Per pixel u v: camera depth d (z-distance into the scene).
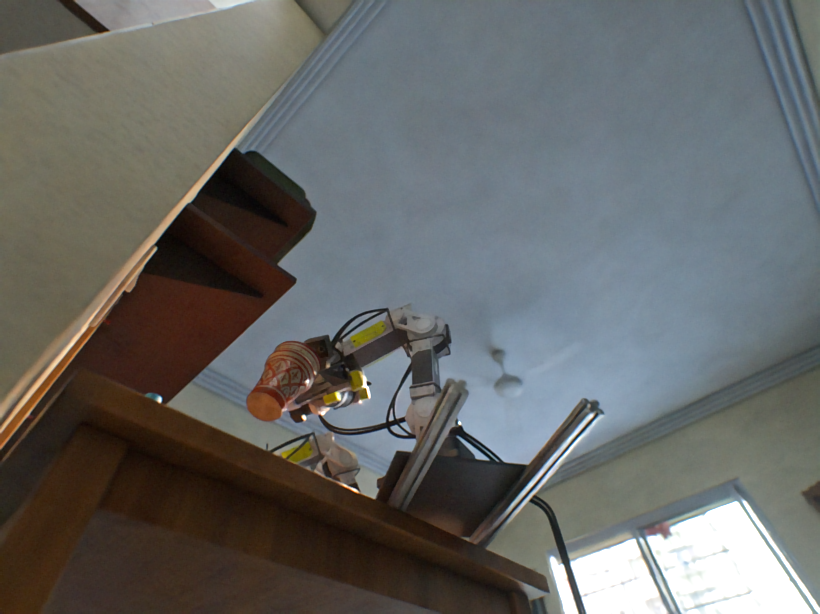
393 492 0.548
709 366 3.479
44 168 0.291
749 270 2.881
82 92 0.363
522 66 2.044
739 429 3.520
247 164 0.991
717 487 3.426
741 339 3.299
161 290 0.838
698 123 2.253
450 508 0.594
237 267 0.813
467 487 0.560
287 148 2.231
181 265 0.738
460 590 0.596
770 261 2.843
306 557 0.453
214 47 0.635
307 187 2.369
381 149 2.258
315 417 3.651
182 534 0.379
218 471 0.421
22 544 0.291
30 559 0.289
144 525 0.365
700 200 2.535
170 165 0.394
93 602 0.620
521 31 1.954
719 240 2.719
